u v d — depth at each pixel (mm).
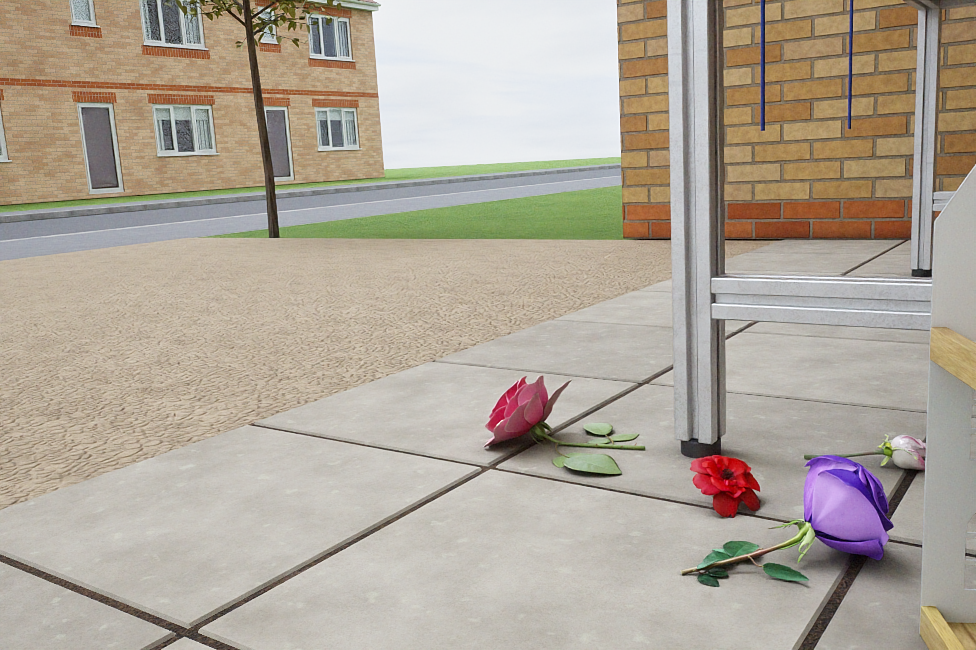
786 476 1027
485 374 1595
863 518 777
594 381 1503
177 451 1251
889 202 3295
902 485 989
